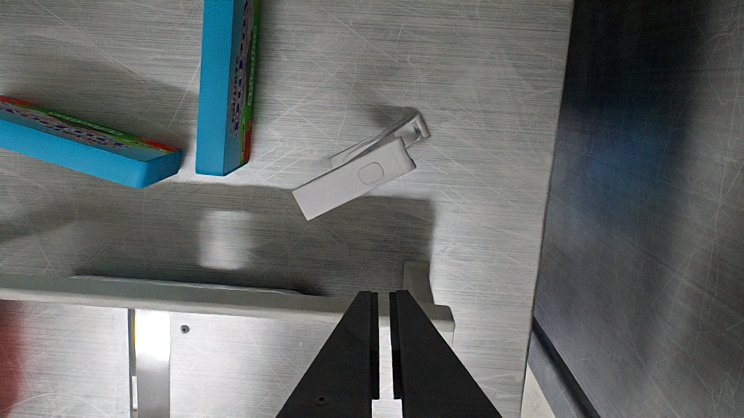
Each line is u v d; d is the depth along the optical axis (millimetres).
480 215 455
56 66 448
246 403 380
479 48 430
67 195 469
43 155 383
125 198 467
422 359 131
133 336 487
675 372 346
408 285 427
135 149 409
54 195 469
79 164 383
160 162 407
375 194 456
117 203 468
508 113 438
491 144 444
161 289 380
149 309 364
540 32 425
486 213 455
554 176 608
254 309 360
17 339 381
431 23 428
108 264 479
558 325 563
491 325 473
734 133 304
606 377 444
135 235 473
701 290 325
